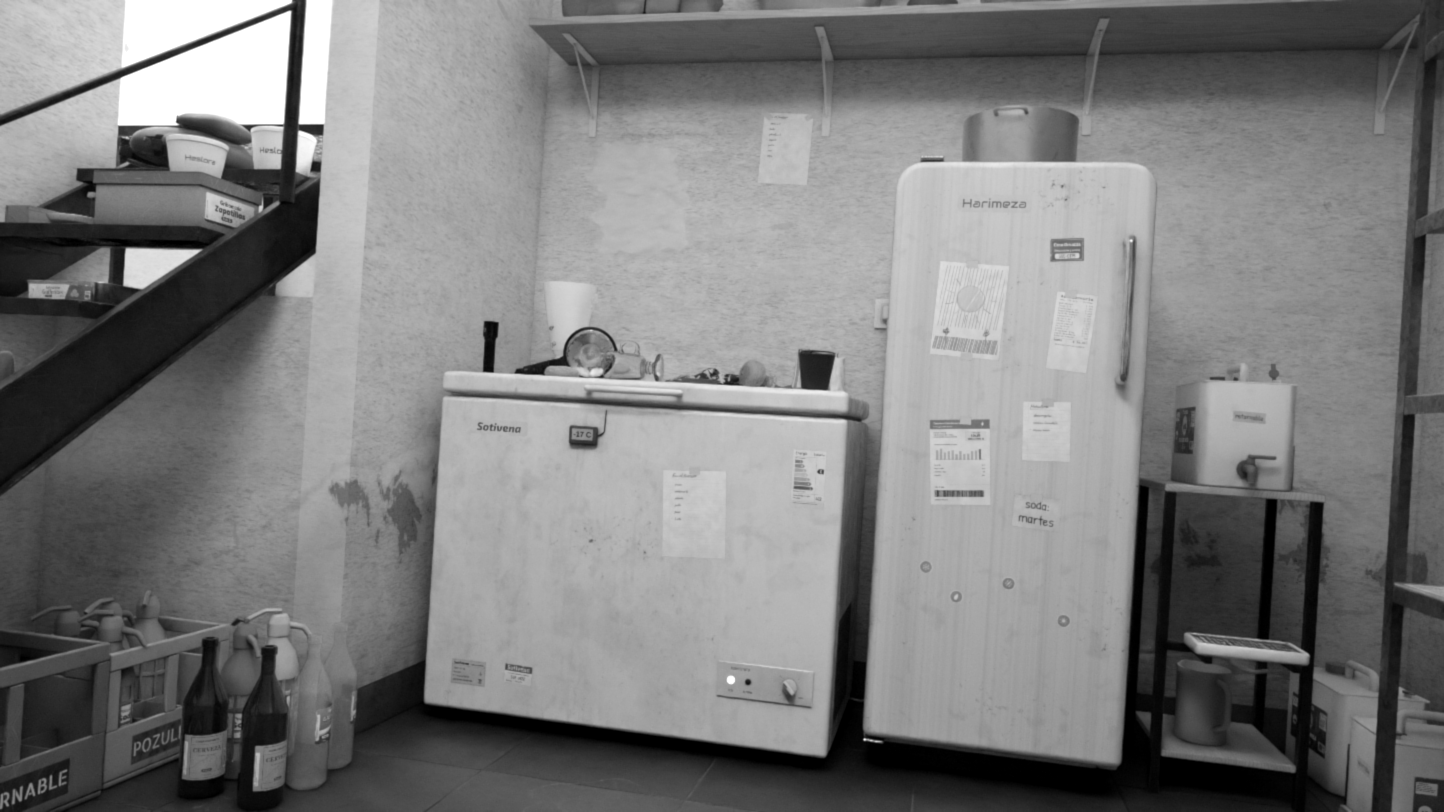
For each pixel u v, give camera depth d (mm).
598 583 2393
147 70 3521
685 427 2351
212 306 2067
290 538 2286
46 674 1774
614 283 3122
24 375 1640
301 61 2231
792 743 2283
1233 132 2733
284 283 3384
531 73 3062
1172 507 2288
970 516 2256
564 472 2417
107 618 1992
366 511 2330
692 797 2087
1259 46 2685
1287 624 2683
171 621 2273
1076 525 2205
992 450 2247
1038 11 2553
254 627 2067
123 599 2384
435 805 1963
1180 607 2743
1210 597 2727
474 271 2778
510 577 2443
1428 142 1859
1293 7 2441
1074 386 2210
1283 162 2704
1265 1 2427
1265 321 2707
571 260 3156
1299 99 2698
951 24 2667
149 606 2214
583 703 2396
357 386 2264
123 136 2814
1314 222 2685
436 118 2530
